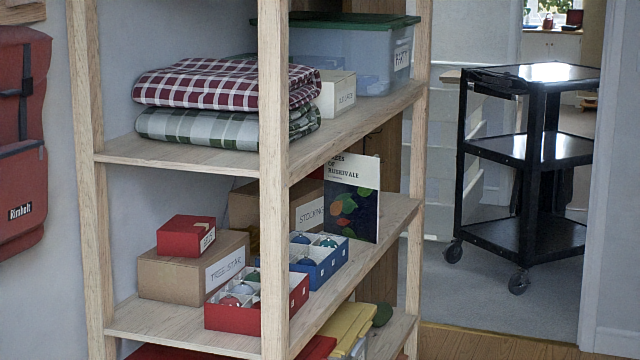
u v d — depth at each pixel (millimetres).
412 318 2965
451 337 3999
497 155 4497
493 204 5991
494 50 5758
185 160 1775
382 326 2903
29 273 1763
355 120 2175
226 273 2133
